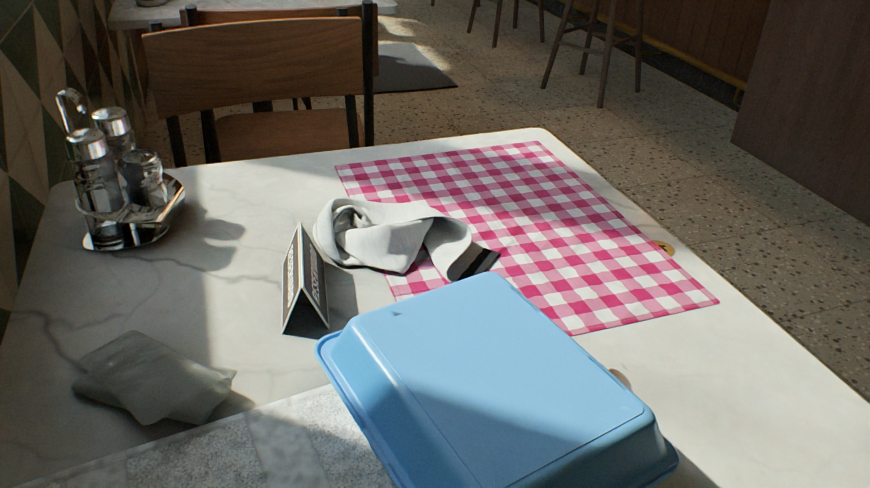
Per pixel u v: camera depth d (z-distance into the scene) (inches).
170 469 17.73
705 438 19.40
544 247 27.93
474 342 18.33
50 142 47.39
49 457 18.06
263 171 33.22
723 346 22.93
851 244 83.36
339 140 63.78
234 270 25.88
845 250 82.08
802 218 88.68
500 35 161.84
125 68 94.89
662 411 20.27
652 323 23.89
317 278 24.26
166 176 29.58
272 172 33.16
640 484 16.22
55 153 48.38
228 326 23.03
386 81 129.89
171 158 98.25
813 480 18.18
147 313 23.49
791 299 72.96
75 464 17.90
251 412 19.54
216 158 54.09
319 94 48.72
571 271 26.47
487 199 31.39
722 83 124.33
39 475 17.55
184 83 44.08
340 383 18.60
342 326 23.19
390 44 151.02
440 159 35.01
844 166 89.52
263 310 23.83
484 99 123.68
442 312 19.38
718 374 21.73
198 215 29.36
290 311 22.29
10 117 38.92
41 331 22.47
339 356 19.07
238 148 61.48
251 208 30.03
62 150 50.60
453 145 36.68
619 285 25.76
